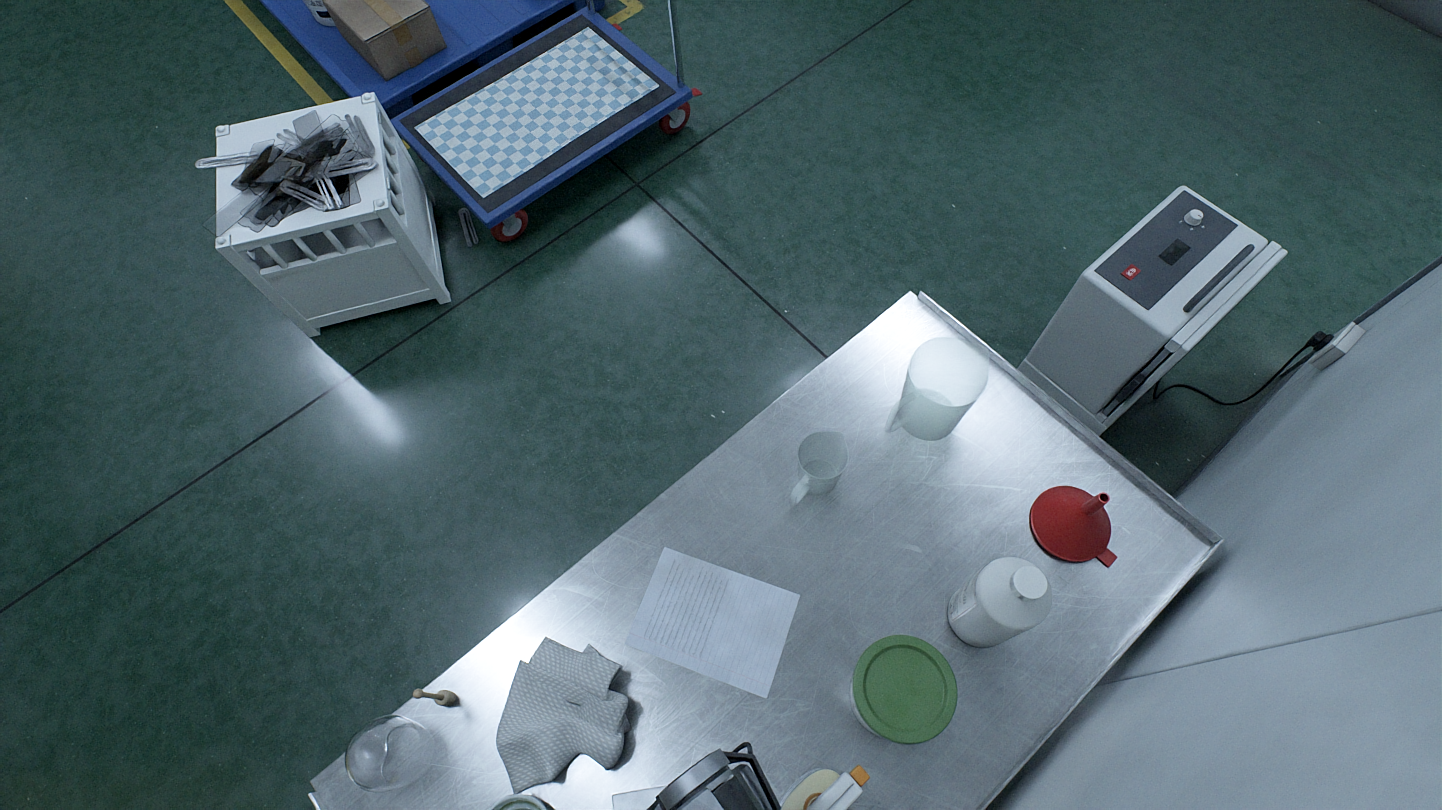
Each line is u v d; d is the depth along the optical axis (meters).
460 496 2.038
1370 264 2.273
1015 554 1.109
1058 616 1.070
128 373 2.233
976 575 0.958
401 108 2.570
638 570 1.115
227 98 2.714
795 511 1.147
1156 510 1.132
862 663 0.932
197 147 2.615
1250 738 0.611
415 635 1.884
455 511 2.020
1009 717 1.015
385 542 1.989
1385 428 0.994
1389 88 2.576
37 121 2.692
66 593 1.954
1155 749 0.744
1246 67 2.637
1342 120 2.521
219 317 2.309
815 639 1.066
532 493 2.036
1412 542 0.665
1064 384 1.887
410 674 1.844
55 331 2.304
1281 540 0.960
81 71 2.796
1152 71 2.642
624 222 2.422
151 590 1.952
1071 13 2.779
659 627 1.078
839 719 1.020
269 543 1.997
